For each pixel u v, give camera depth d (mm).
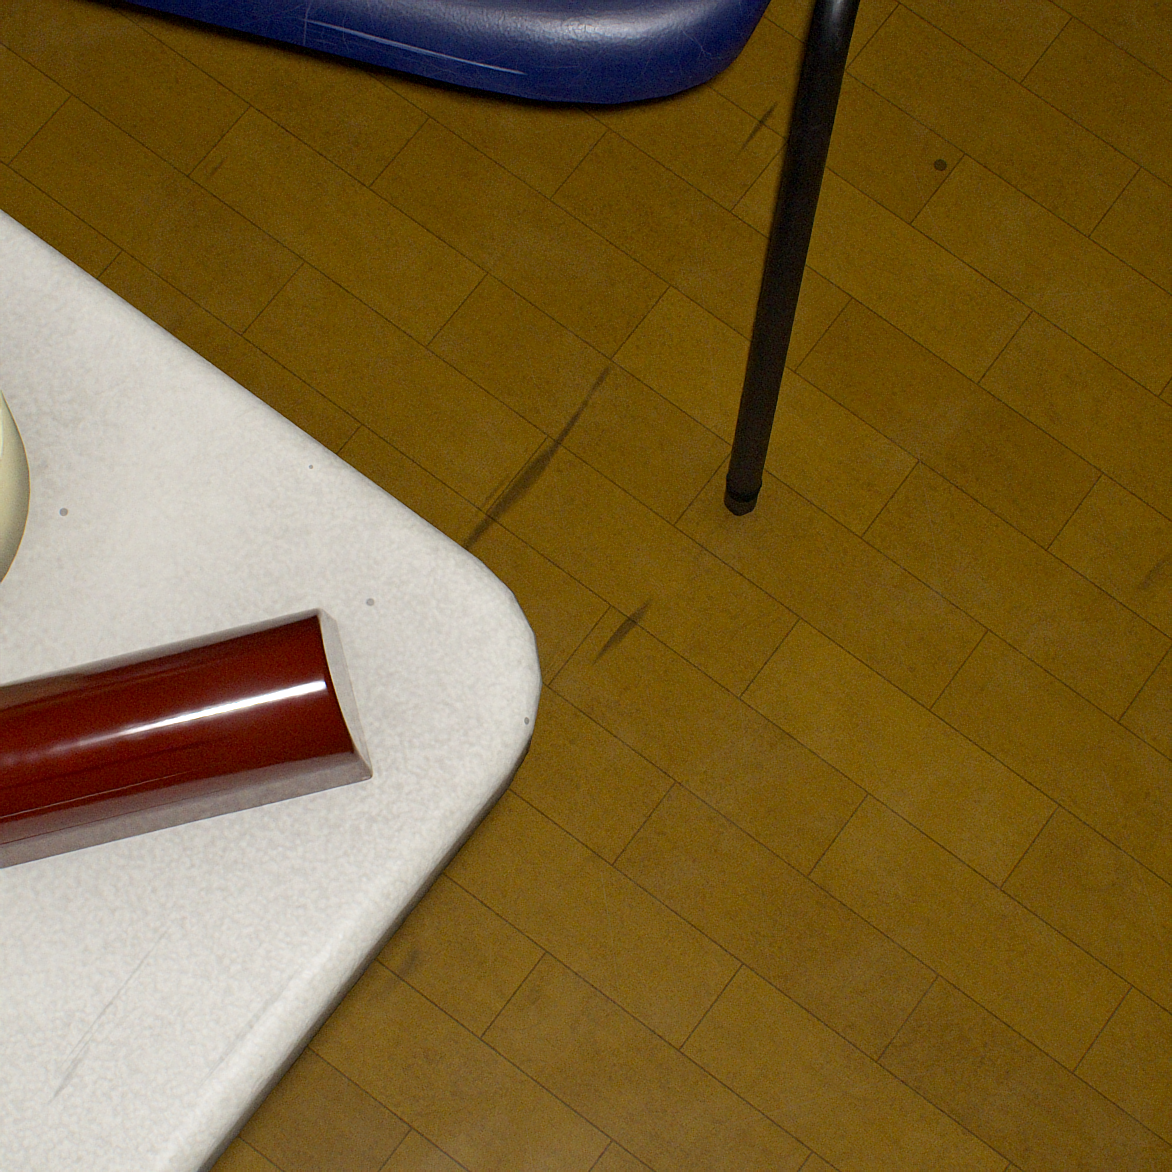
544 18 1188
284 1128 1495
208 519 820
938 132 1688
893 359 1642
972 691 1583
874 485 1618
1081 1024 1528
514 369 1631
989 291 1658
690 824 1554
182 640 782
